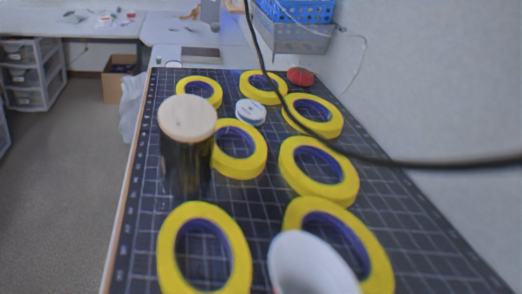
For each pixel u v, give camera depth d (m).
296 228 0.351
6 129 1.554
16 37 1.737
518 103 0.313
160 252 0.327
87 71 2.331
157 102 0.637
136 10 2.075
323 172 0.454
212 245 0.352
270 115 0.591
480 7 0.353
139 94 1.551
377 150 0.497
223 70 0.775
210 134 0.376
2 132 1.560
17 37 1.737
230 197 0.414
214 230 0.362
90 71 2.331
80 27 1.736
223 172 0.452
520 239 0.309
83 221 1.219
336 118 0.549
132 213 0.392
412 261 0.333
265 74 0.451
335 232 0.365
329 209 0.374
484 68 0.348
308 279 0.278
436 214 0.387
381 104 0.522
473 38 0.361
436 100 0.412
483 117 0.348
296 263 0.280
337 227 0.366
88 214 1.249
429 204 0.401
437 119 0.410
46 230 1.185
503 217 0.326
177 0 2.068
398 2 0.485
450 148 0.390
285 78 0.732
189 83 0.683
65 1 2.142
